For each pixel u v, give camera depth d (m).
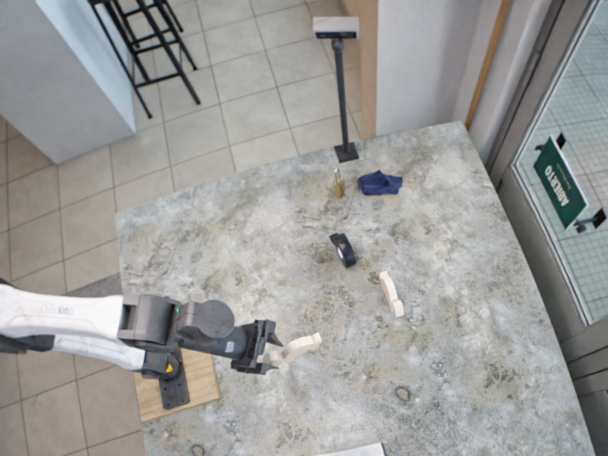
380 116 1.216
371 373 0.833
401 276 0.866
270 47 2.091
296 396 0.827
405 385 0.829
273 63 2.067
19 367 1.790
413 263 0.871
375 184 0.890
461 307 0.854
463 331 0.846
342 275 0.868
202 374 0.821
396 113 1.221
